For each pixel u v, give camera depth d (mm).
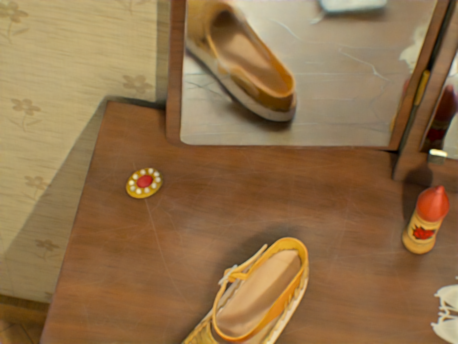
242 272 1206
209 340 1126
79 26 1237
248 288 1198
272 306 1152
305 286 1203
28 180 1546
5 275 1821
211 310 1183
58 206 1593
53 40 1267
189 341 1147
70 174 1512
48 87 1348
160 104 1336
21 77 1340
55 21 1237
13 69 1329
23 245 1718
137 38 1237
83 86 1333
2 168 1531
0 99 1388
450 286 1218
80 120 1396
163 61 1264
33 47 1285
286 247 1211
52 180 1534
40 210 1613
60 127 1418
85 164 1483
